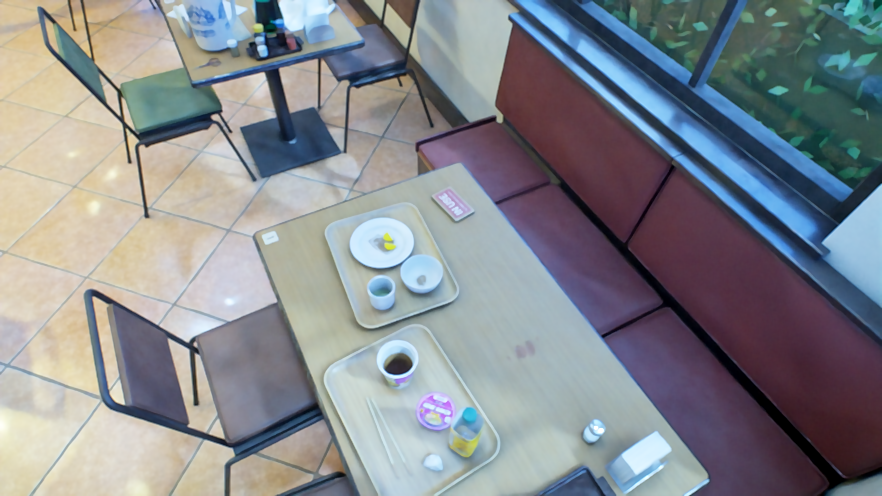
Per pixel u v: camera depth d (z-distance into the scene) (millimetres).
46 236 2410
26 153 2742
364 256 1484
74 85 3114
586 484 1140
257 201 2591
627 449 1195
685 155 1524
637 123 1608
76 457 1819
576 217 2010
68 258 2338
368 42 2669
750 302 1460
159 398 1248
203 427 1898
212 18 2014
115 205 2542
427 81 3078
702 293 1601
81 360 2041
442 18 2659
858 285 1254
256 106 3055
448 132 2301
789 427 1566
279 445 1869
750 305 1464
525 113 2118
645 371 1624
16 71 3179
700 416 1544
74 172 2669
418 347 1331
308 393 1508
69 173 2664
